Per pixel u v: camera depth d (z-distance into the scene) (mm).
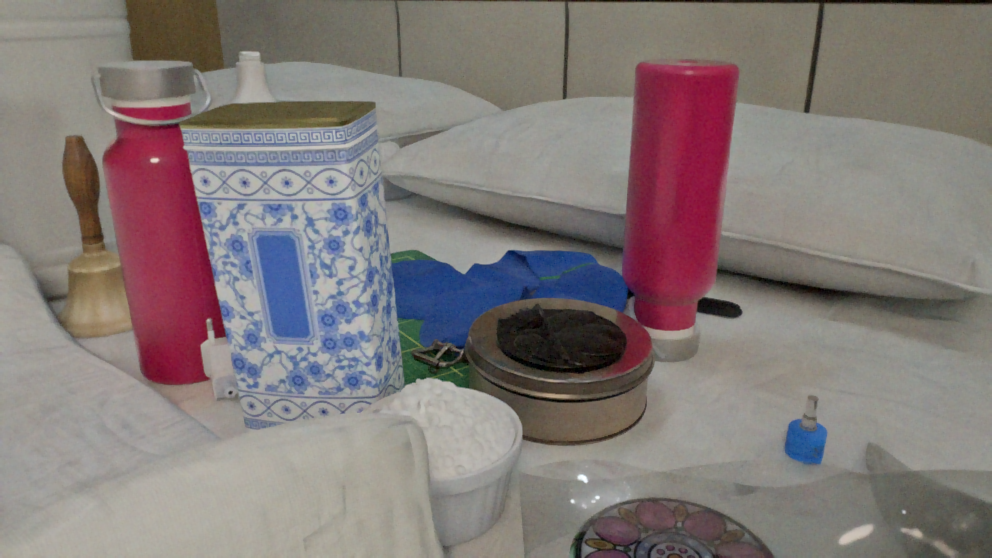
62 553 194
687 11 1157
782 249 653
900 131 824
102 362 510
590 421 462
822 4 1047
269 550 233
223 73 1373
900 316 659
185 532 215
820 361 577
